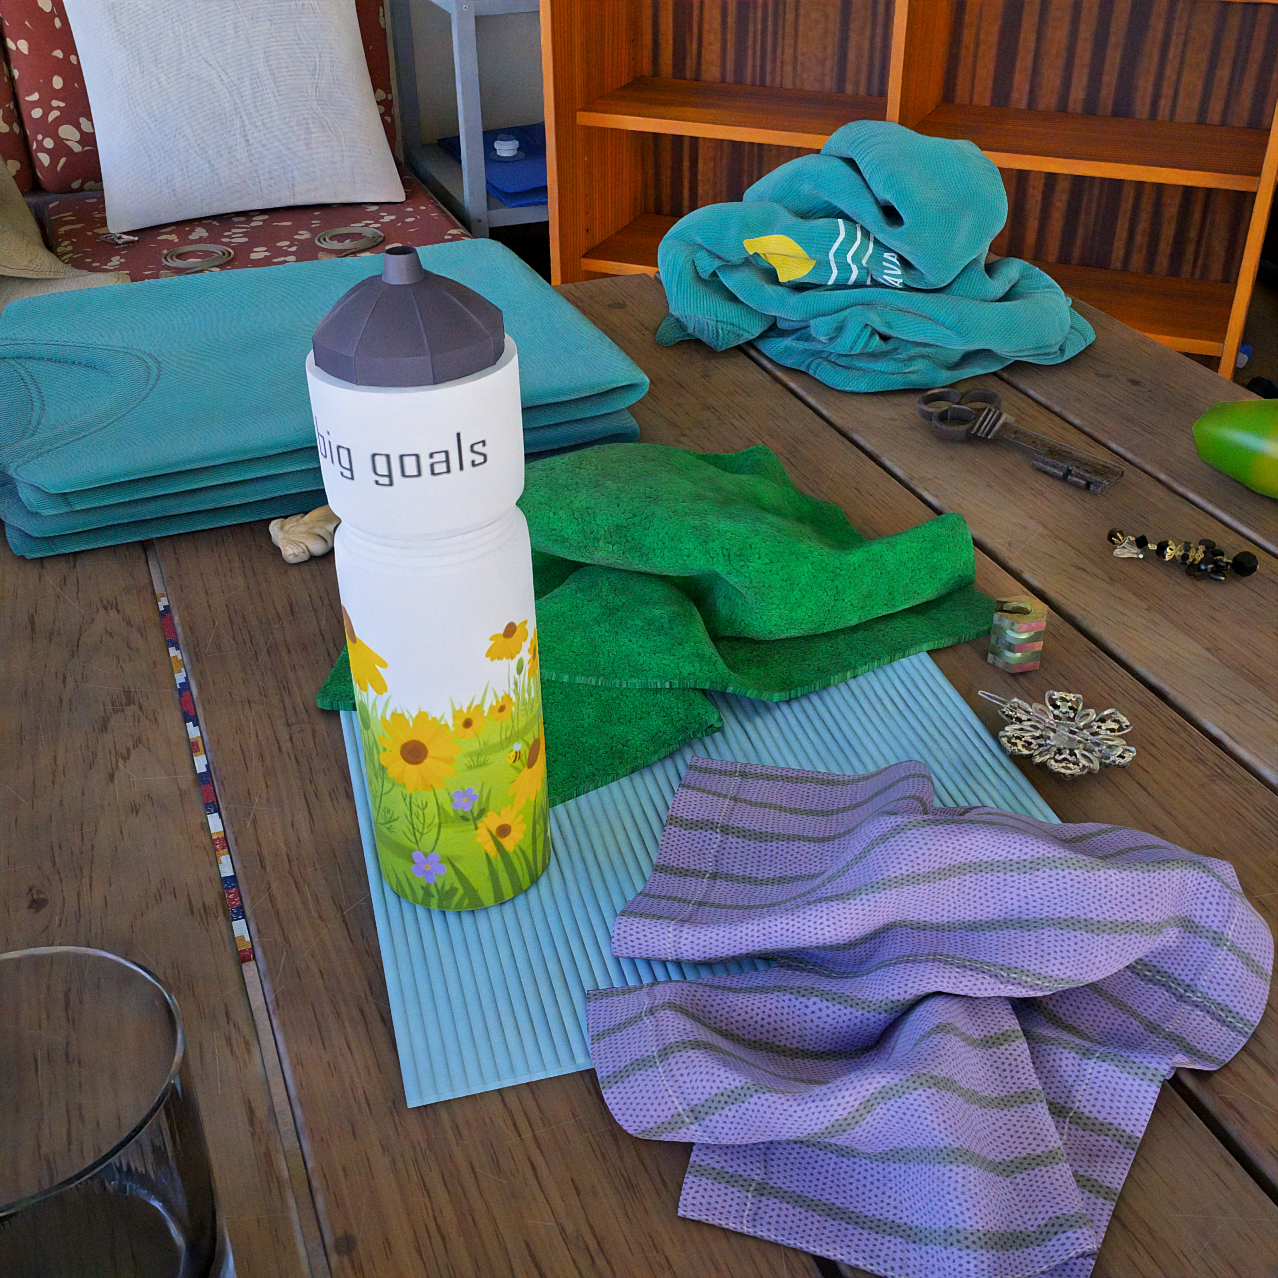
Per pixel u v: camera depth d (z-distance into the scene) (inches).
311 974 19.51
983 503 30.62
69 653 26.05
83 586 27.99
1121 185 78.36
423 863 19.84
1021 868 18.96
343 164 90.67
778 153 84.79
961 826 19.11
